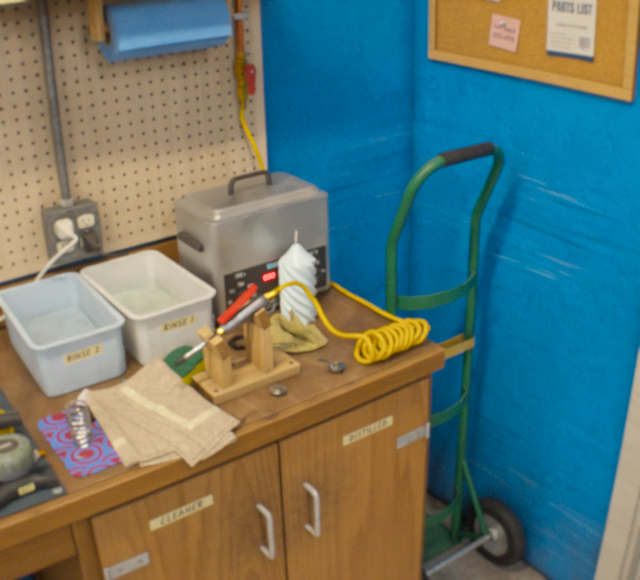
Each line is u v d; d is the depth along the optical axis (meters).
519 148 1.817
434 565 2.032
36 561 1.142
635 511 1.770
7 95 1.452
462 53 1.872
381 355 1.431
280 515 1.382
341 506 1.469
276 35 1.779
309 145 1.926
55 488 1.130
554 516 2.012
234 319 1.341
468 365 2.008
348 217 2.066
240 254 1.539
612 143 1.604
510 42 1.740
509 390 2.043
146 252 1.659
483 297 2.040
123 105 1.595
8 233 1.536
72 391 1.375
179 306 1.433
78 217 1.565
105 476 1.162
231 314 1.332
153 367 1.348
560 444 1.936
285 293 1.562
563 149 1.713
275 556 1.409
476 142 1.924
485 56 1.815
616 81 1.546
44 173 1.543
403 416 1.489
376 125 2.025
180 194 1.735
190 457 1.203
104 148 1.601
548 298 1.858
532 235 1.851
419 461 1.561
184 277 1.562
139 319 1.395
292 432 1.322
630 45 1.489
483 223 1.974
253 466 1.309
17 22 1.445
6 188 1.507
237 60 1.681
